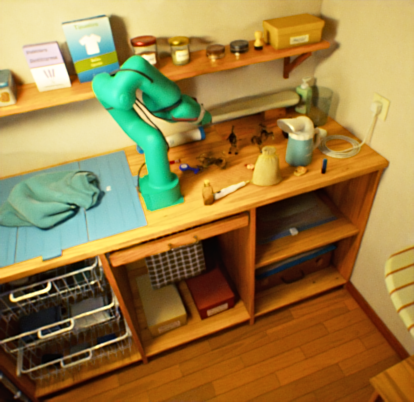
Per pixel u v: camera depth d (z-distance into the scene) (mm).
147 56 1282
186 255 1595
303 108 1719
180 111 1164
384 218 1530
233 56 1396
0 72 1232
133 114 1197
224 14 1428
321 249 1864
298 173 1362
